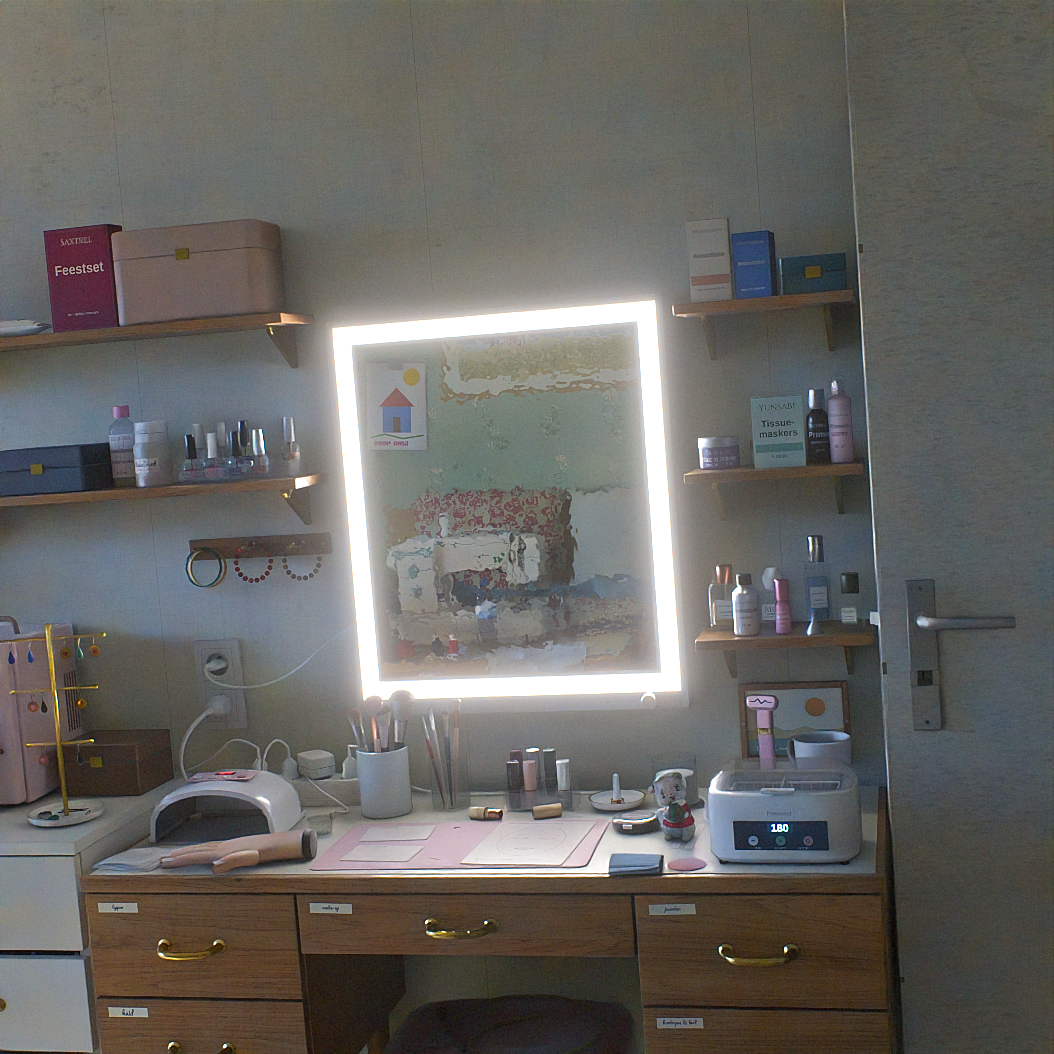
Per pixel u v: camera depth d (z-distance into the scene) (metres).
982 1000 2.296
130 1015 2.323
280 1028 2.271
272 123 2.617
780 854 2.116
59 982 2.391
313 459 2.658
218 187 2.649
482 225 2.554
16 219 2.738
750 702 2.434
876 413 2.242
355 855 2.306
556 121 2.511
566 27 2.493
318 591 2.679
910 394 2.232
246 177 2.637
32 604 2.804
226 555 2.696
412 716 2.663
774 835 2.114
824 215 2.432
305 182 2.614
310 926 2.245
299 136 2.609
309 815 2.562
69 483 2.619
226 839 2.442
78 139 2.698
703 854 2.197
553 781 2.504
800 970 2.091
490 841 2.326
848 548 2.473
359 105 2.581
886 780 2.495
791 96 2.426
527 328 2.517
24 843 2.376
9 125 2.724
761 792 2.108
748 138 2.447
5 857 2.391
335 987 2.380
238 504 2.697
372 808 2.508
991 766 2.262
